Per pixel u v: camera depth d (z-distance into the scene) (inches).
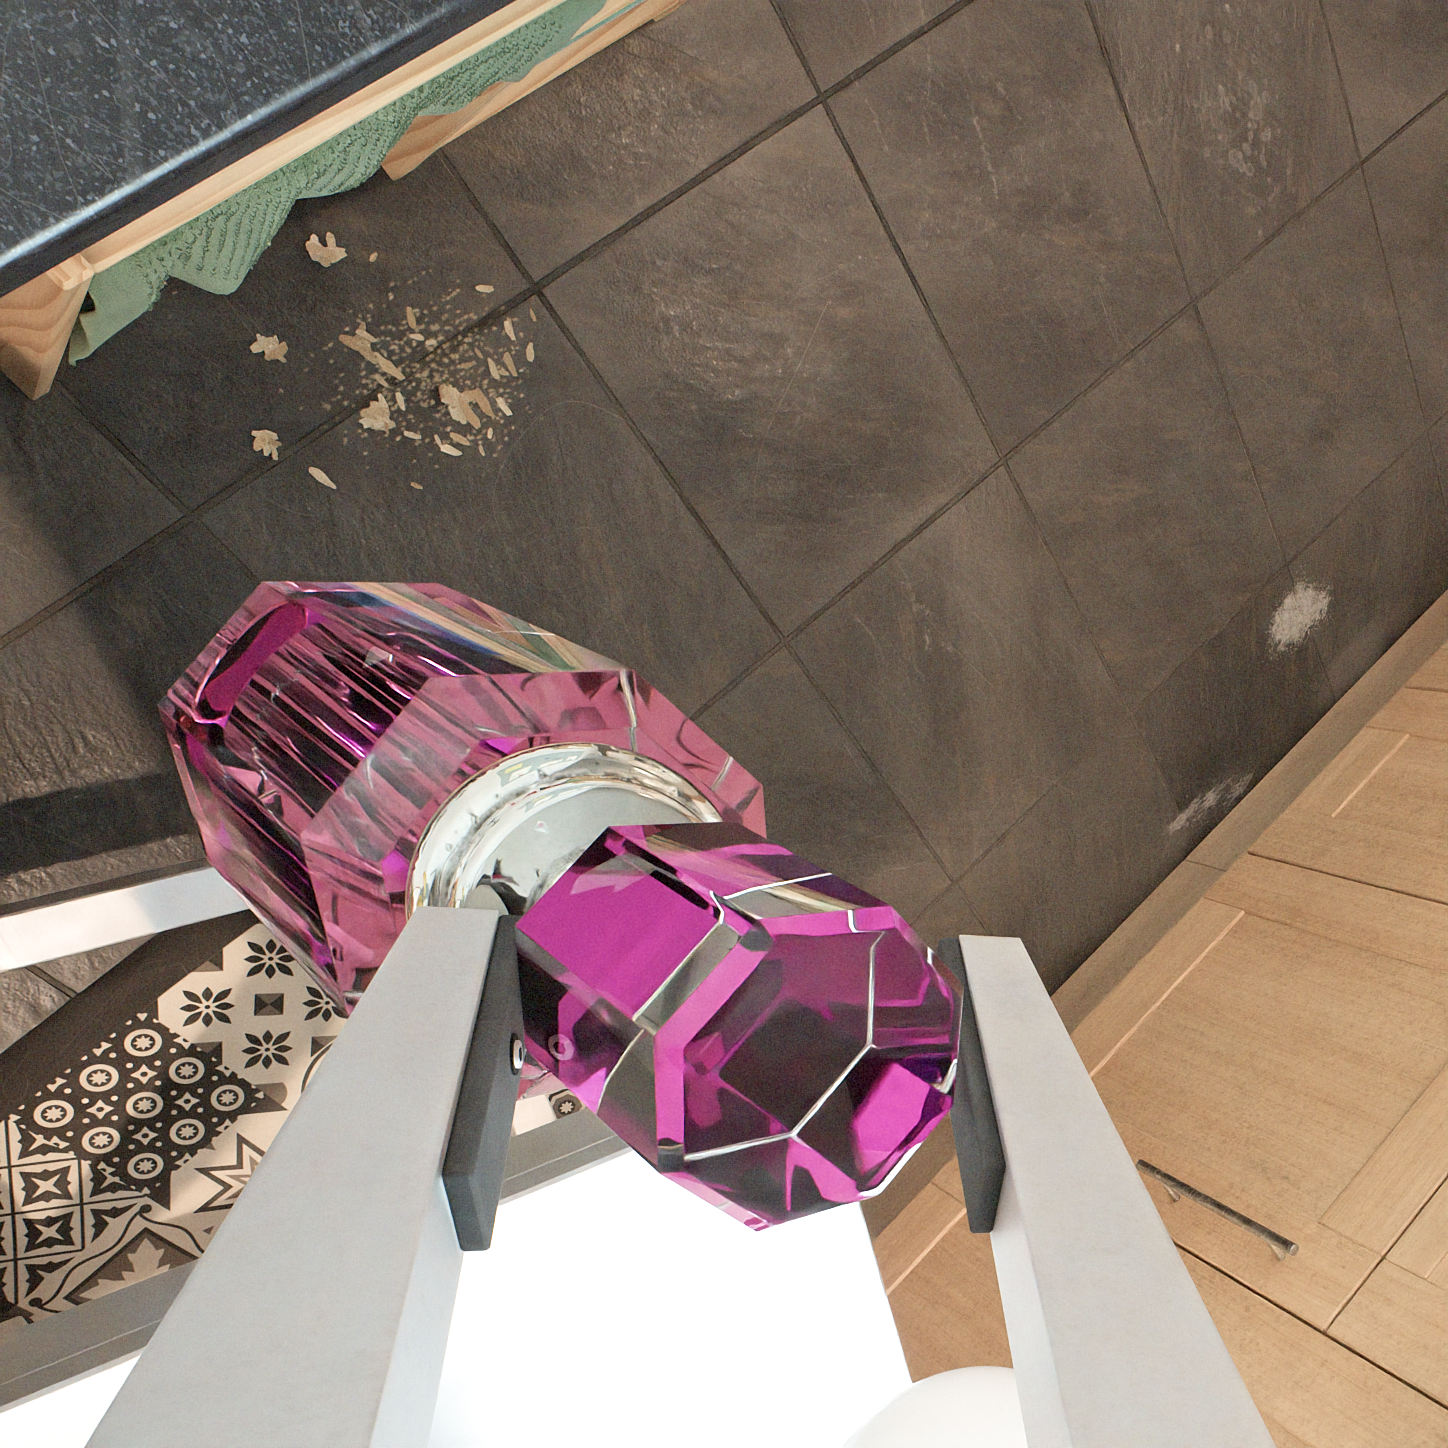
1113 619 57.98
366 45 9.88
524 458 40.22
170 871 33.90
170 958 38.37
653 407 42.20
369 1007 3.65
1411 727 61.98
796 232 43.33
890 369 47.13
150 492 34.58
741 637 46.80
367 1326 2.88
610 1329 18.41
